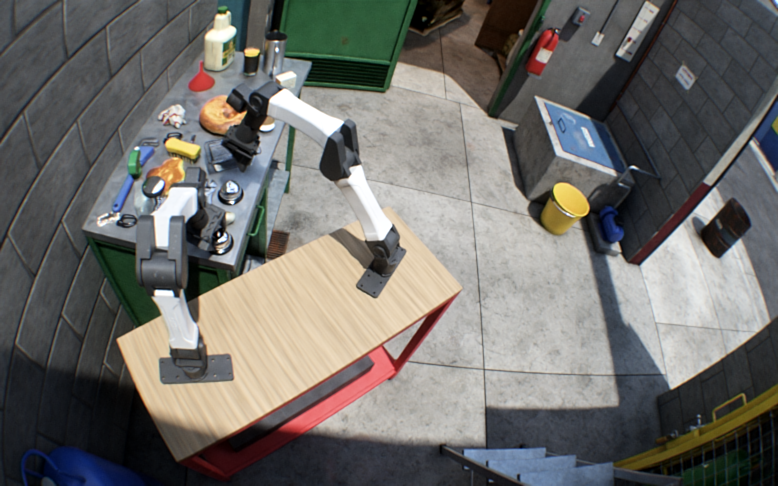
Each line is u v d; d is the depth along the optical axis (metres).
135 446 1.316
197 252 1.045
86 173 0.922
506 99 3.361
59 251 0.825
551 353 2.225
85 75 0.757
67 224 0.856
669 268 3.039
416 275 1.245
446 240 2.509
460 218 2.652
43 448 0.619
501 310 2.313
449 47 4.213
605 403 2.106
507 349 2.169
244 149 1.031
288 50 2.784
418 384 1.923
